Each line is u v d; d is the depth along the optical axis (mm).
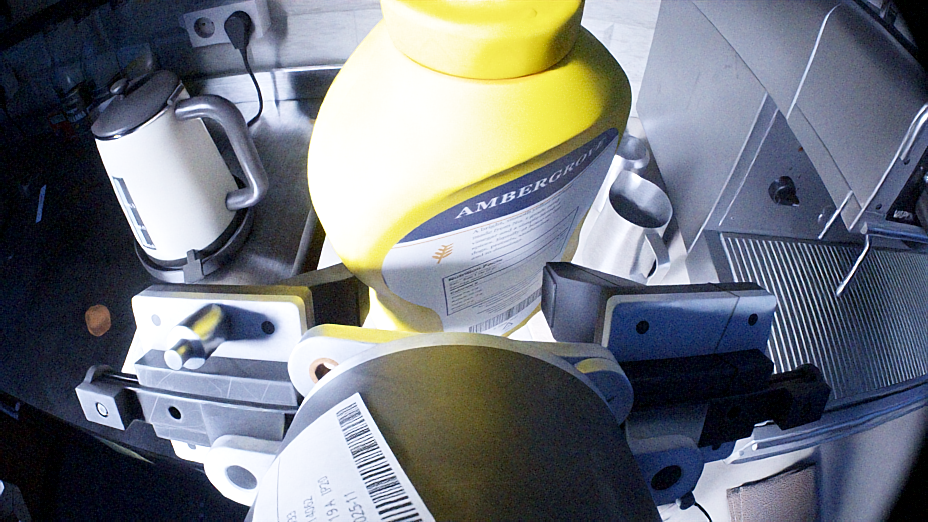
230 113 427
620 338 89
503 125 86
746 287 92
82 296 515
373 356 63
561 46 80
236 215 557
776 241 456
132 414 88
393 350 63
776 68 300
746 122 365
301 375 74
